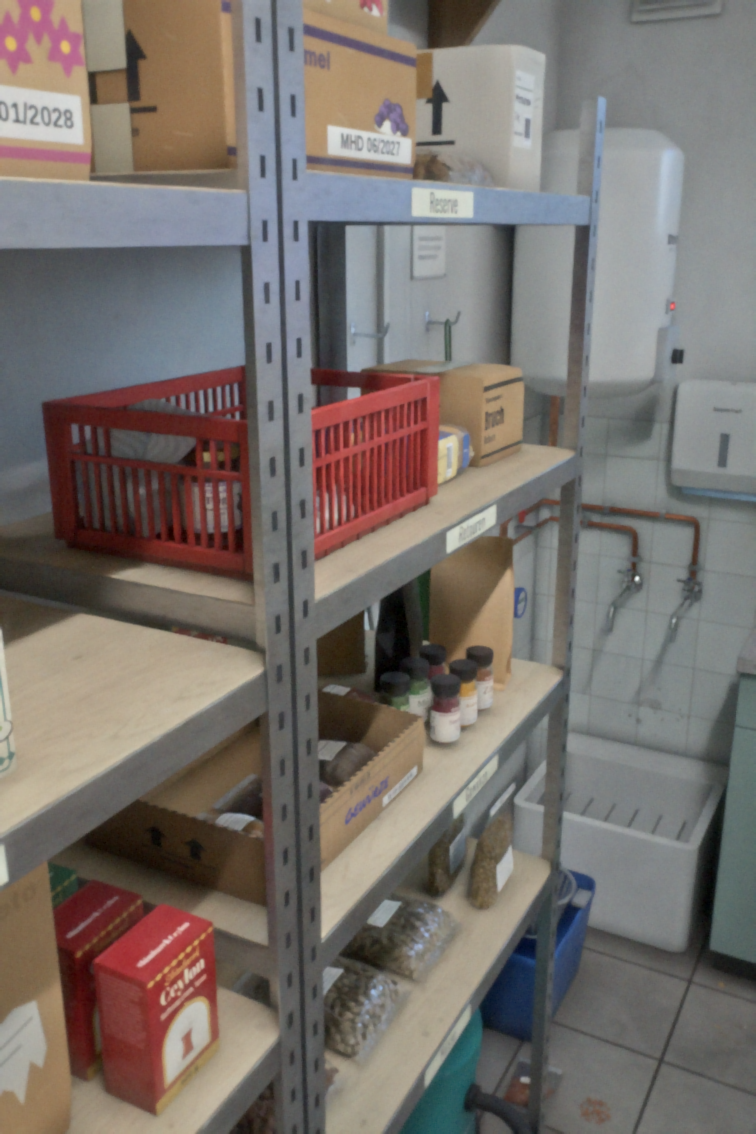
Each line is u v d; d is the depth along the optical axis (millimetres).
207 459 1142
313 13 1049
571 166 2337
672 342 2511
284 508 956
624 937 2803
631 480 2967
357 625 1825
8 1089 901
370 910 1260
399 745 1430
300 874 1089
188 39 950
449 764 1538
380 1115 1425
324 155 1102
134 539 1141
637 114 2704
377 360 2121
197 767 1522
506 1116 1953
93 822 789
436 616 1786
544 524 3036
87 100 823
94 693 922
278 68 855
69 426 1150
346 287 1883
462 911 1851
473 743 1601
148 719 873
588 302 1658
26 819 729
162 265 1511
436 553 1280
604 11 2676
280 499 948
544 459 1675
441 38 2099
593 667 3180
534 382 2550
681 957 2731
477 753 1571
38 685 938
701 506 2893
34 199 654
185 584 1082
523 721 1681
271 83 848
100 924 1034
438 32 2098
